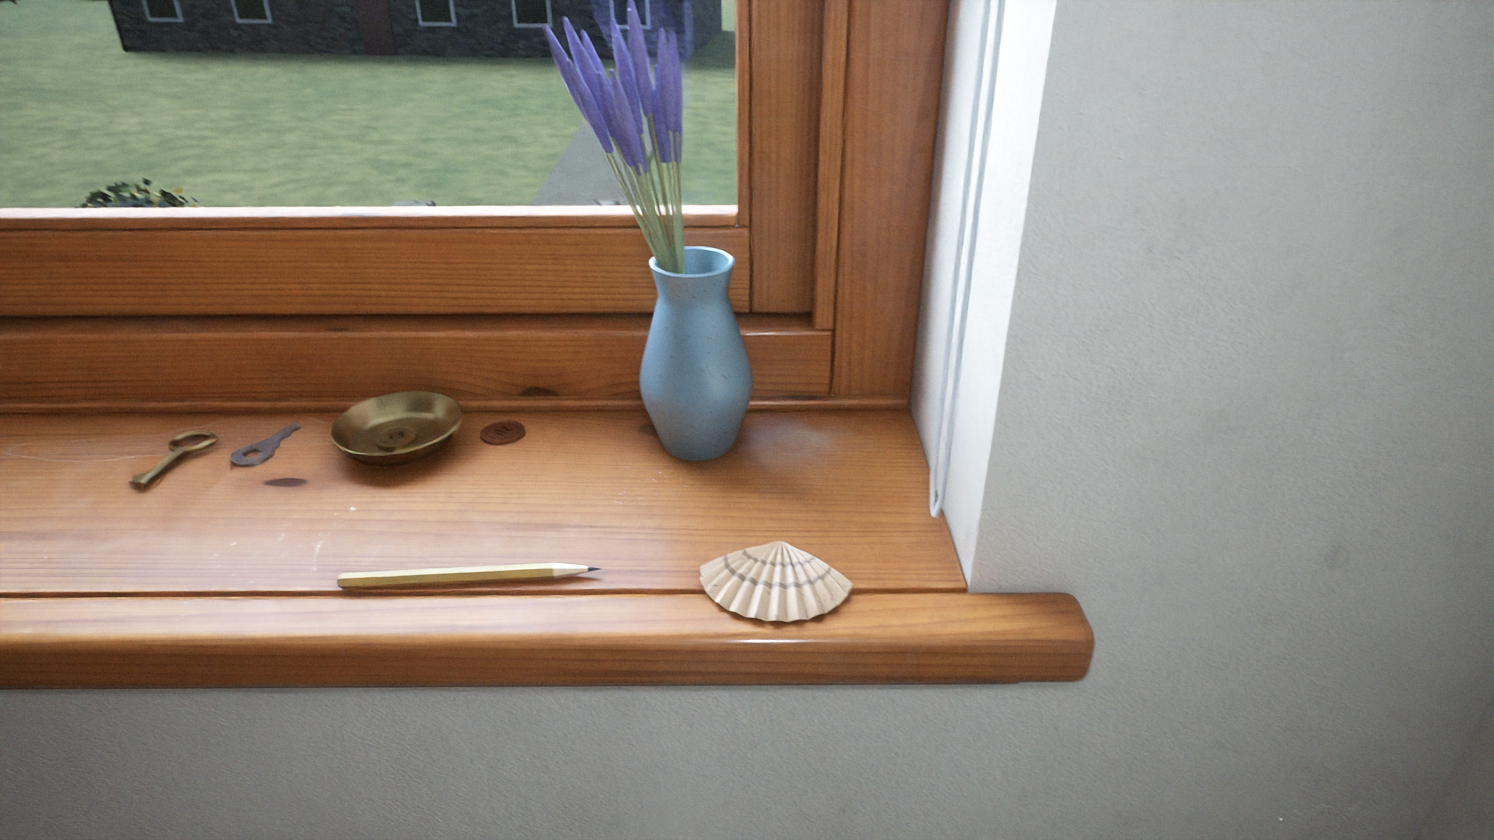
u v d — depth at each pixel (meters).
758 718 0.477
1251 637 0.451
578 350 0.562
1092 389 0.383
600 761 0.492
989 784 0.502
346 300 0.565
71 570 0.445
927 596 0.427
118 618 0.416
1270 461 0.401
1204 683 0.466
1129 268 0.357
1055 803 0.510
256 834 0.521
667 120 0.437
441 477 0.513
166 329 0.562
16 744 0.484
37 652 0.406
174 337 0.557
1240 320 0.368
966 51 0.435
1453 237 0.352
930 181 0.513
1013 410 0.388
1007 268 0.369
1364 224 0.349
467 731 0.481
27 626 0.412
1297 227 0.350
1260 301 0.364
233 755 0.489
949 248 0.473
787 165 0.526
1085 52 0.319
